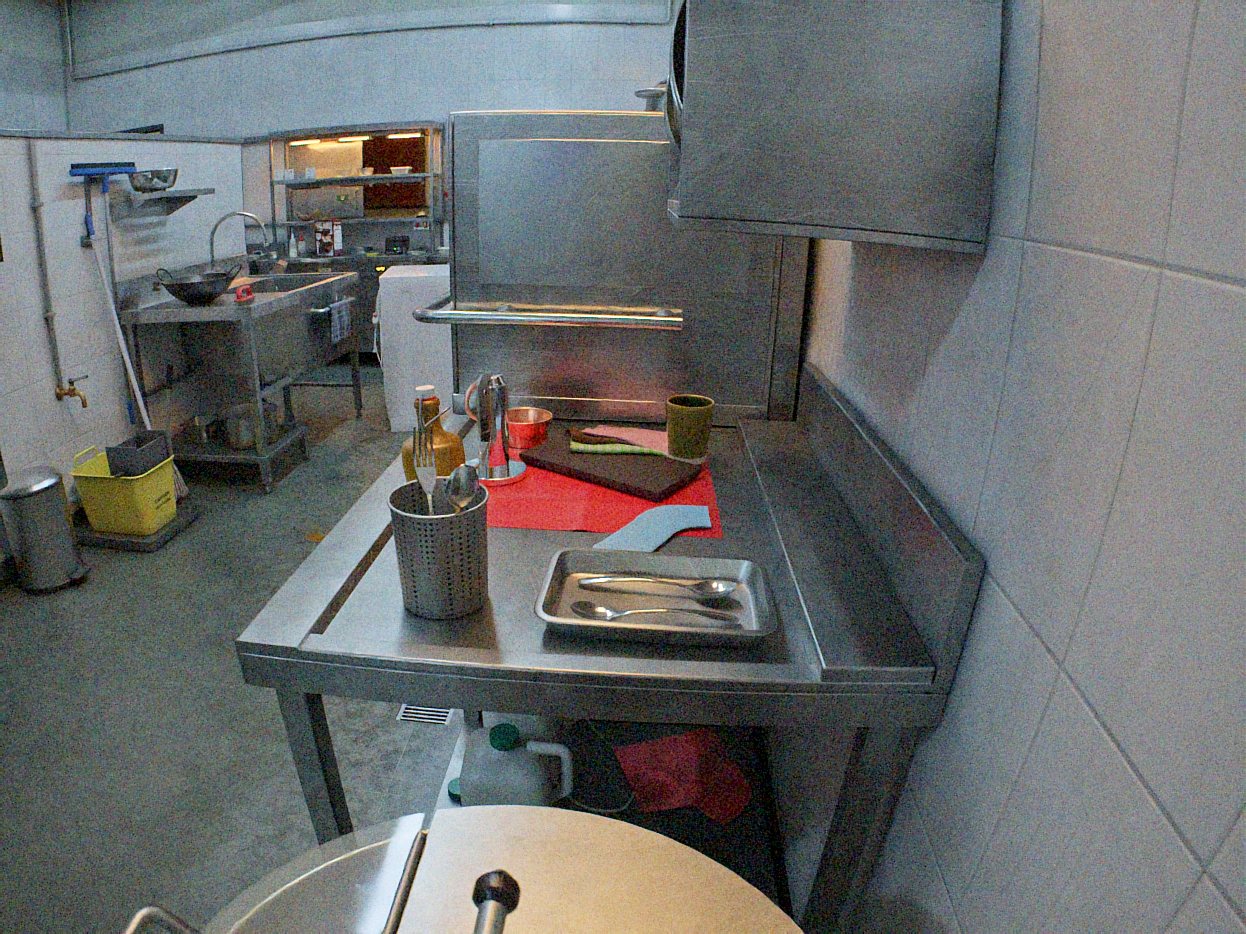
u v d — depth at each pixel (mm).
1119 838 385
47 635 2027
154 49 5041
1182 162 351
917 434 830
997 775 568
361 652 705
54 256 2423
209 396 3752
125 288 2897
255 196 5530
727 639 749
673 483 1131
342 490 3256
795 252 1376
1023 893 488
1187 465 362
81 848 1304
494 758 1228
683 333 1403
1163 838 343
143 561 2541
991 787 575
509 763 1222
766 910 426
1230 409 324
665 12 4901
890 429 929
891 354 931
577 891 440
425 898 426
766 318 1383
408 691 714
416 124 4979
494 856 464
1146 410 404
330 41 5044
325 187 5460
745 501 1123
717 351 1412
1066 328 504
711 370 1427
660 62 5049
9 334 2229
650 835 487
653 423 1479
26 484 2140
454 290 1393
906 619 759
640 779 1521
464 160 1298
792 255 1378
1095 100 436
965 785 627
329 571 851
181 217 3296
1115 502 438
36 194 2238
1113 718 415
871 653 700
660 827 1402
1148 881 348
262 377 4220
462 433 1365
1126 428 427
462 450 988
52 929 1113
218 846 1387
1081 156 465
